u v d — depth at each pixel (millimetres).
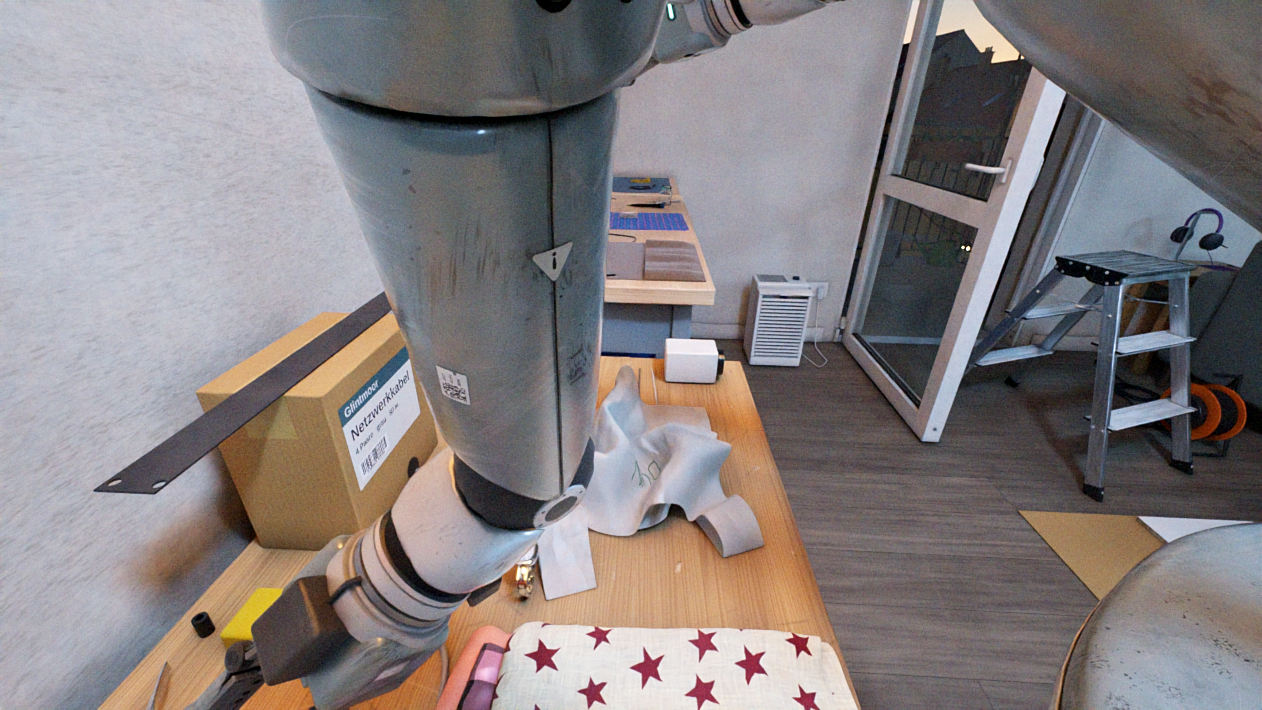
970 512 1699
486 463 196
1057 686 307
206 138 509
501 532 242
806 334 2912
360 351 534
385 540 246
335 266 728
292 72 92
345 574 241
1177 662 272
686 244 1264
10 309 357
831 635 466
